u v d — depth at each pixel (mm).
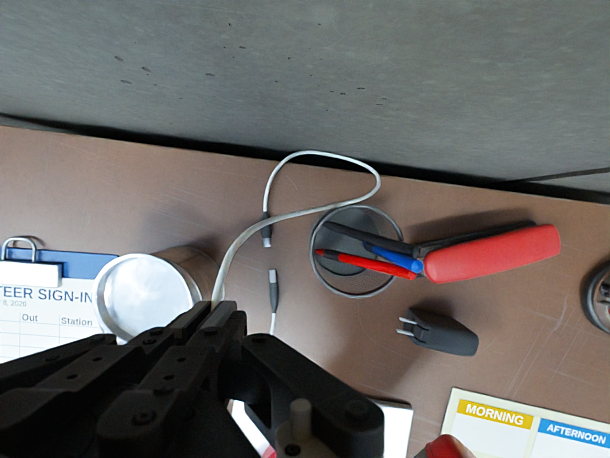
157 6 133
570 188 438
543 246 343
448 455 236
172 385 80
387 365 403
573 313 392
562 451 399
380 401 402
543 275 391
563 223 387
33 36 179
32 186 405
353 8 117
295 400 81
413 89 182
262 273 402
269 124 307
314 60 163
